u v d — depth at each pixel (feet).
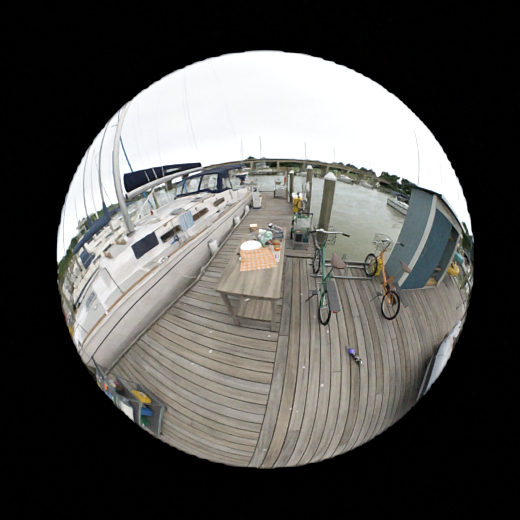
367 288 6.796
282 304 6.565
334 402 2.483
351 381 3.039
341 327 5.196
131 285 4.912
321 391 3.045
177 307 6.315
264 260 4.940
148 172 7.414
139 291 5.191
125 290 4.554
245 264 4.795
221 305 6.584
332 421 1.706
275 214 16.818
